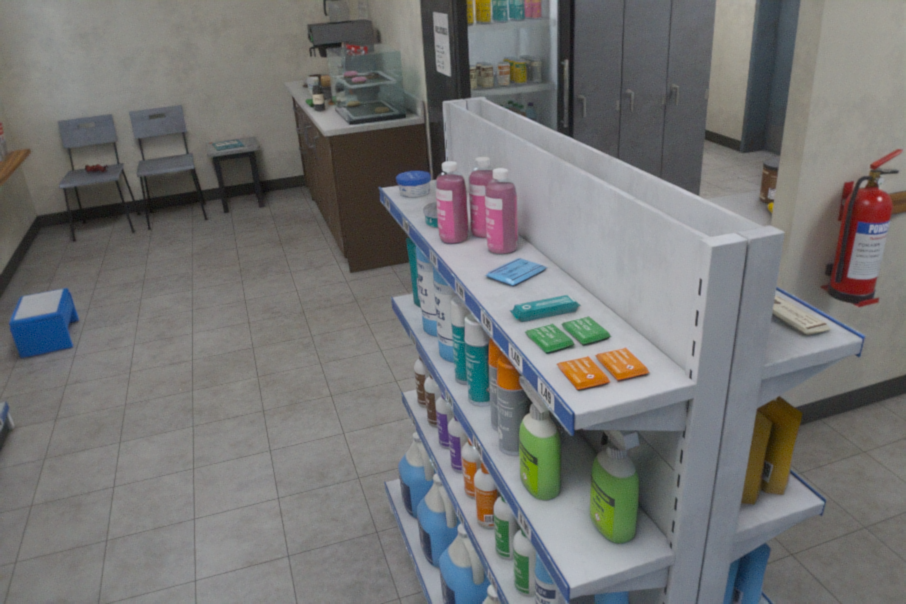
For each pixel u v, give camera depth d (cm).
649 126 415.8
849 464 260.4
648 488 128.4
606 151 413.6
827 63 216.3
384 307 401.0
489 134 171.3
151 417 315.8
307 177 568.5
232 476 276.2
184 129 563.9
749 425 113.5
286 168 614.1
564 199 139.0
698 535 121.1
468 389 164.6
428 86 406.2
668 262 108.5
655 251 111.4
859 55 218.9
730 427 112.2
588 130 404.4
